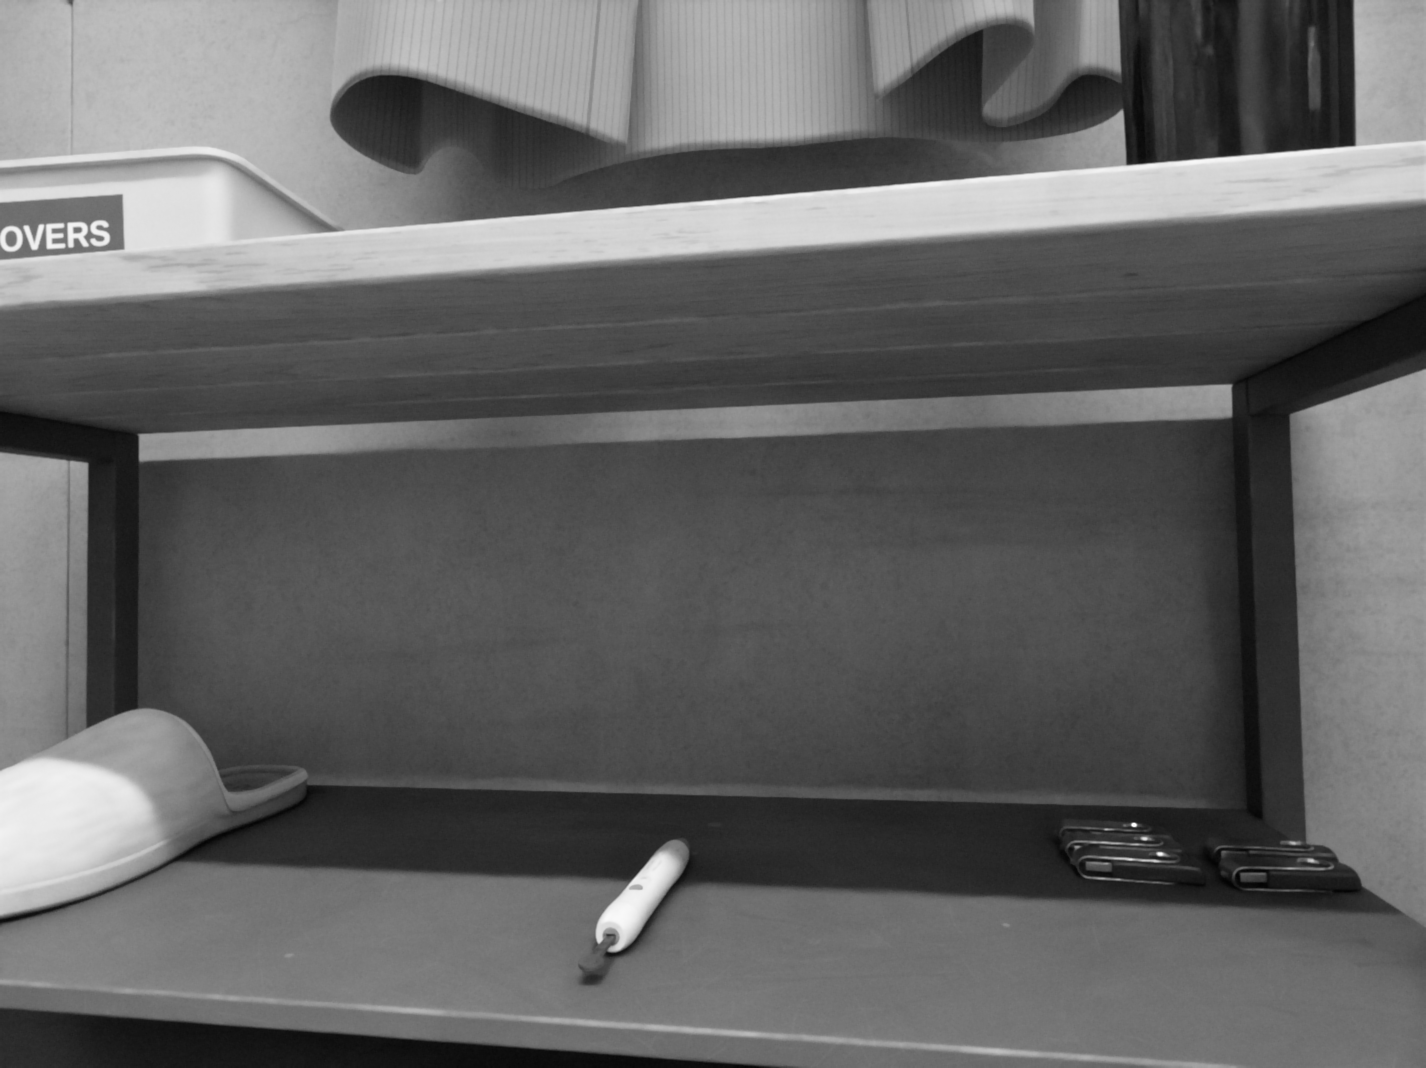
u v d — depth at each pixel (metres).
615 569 0.674
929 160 0.645
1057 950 0.373
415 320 0.396
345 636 0.709
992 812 0.575
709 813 0.584
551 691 0.679
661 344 0.448
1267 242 0.315
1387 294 0.382
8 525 0.763
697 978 0.354
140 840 0.480
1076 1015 0.320
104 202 0.464
